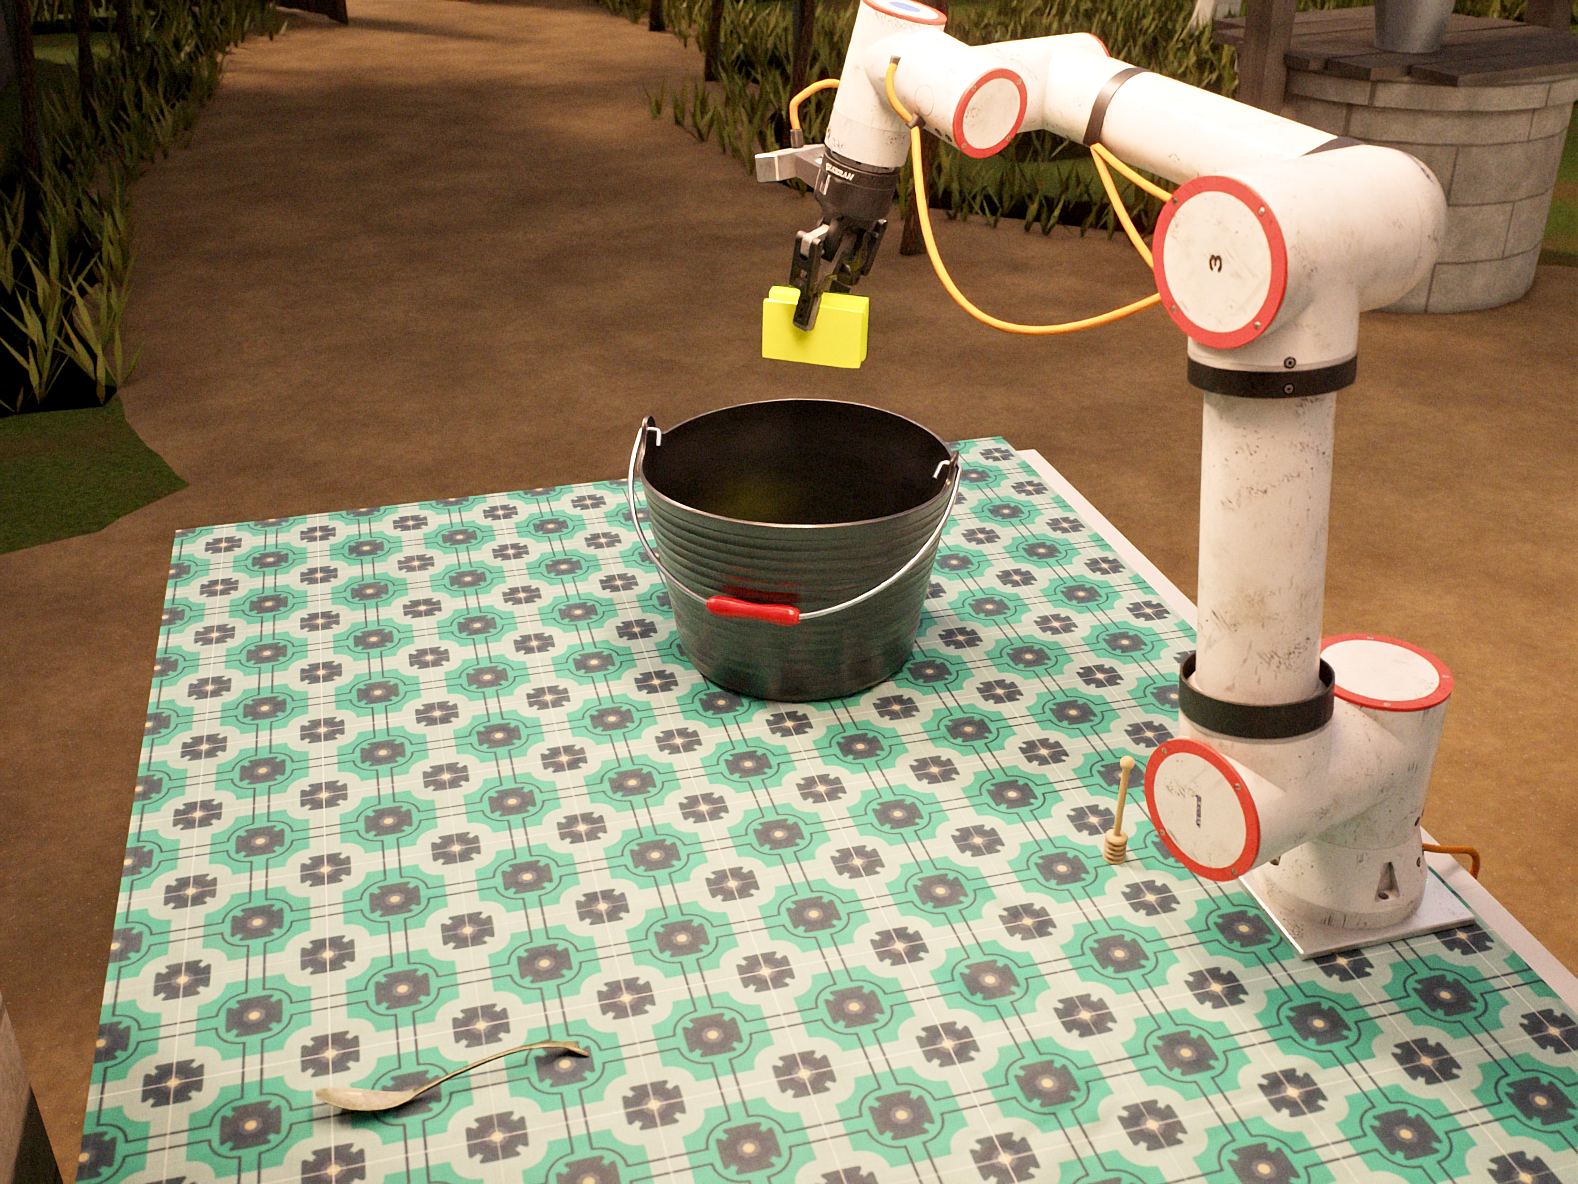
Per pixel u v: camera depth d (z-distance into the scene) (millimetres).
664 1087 1174
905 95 1368
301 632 1773
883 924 1335
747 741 1579
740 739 1582
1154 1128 1138
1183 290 1078
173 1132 1136
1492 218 5258
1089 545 1958
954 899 1364
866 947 1310
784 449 1798
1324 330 1043
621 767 1540
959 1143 1126
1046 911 1349
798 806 1483
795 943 1315
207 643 1752
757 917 1344
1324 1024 1229
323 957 1300
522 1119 1147
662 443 1707
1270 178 1023
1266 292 1018
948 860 1411
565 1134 1135
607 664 1710
